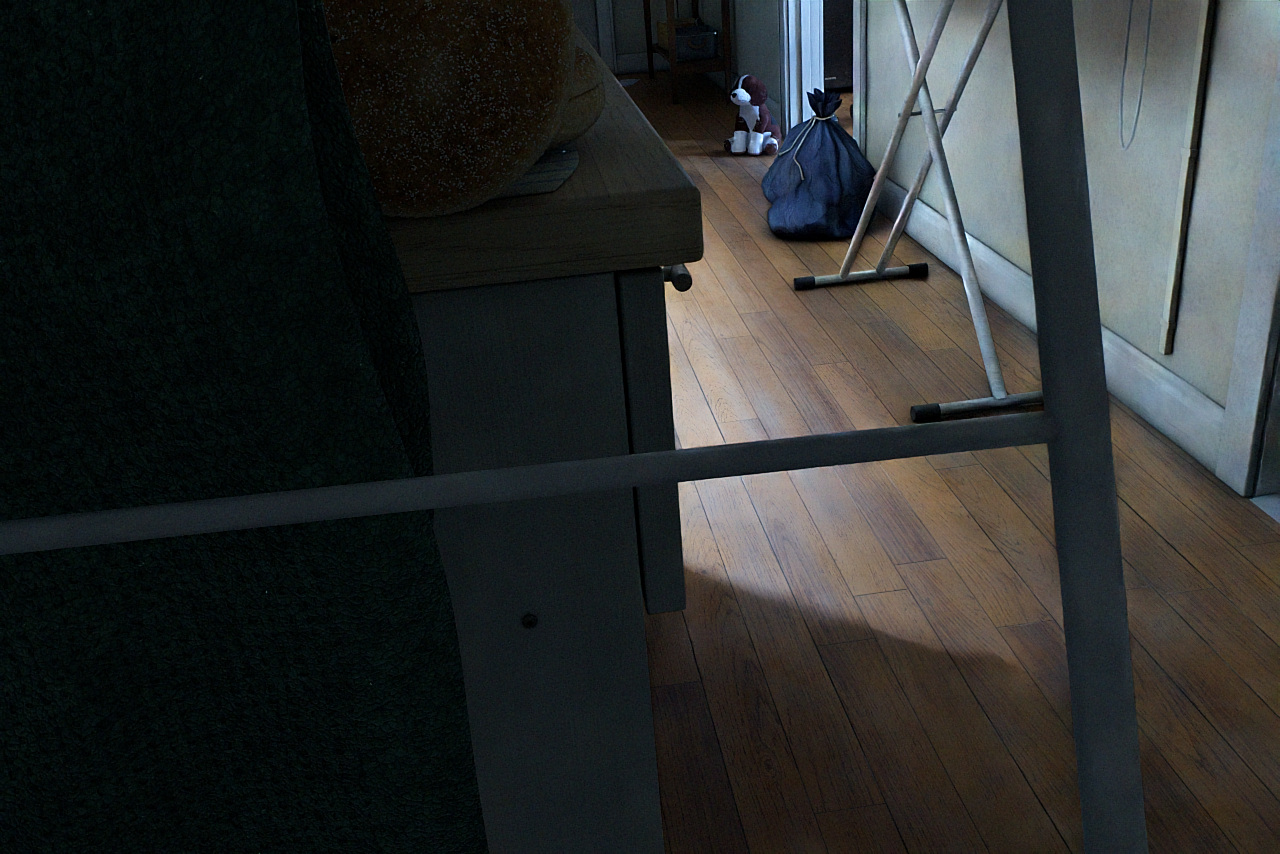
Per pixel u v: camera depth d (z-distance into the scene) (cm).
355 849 33.2
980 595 165.6
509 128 39.4
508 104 39.1
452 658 31.3
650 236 43.4
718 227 353.4
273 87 24.4
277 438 27.6
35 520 23.9
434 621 30.7
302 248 25.9
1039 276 24.8
